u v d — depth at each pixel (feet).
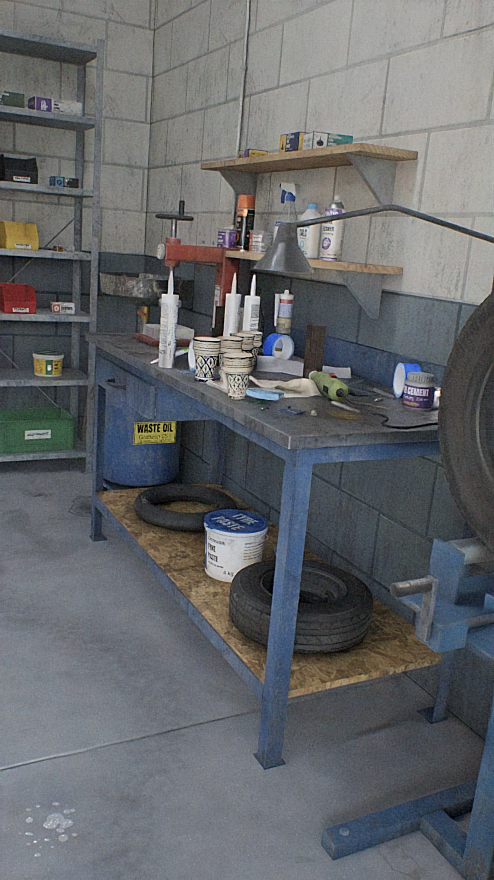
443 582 4.714
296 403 6.343
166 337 7.479
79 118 11.528
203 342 6.771
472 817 5.022
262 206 9.732
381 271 7.185
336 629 6.479
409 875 5.143
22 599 8.523
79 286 13.238
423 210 7.029
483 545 4.723
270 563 7.432
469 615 4.516
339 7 8.046
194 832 5.372
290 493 5.527
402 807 5.588
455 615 4.248
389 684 7.417
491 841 4.876
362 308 7.943
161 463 11.394
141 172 13.273
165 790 5.759
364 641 6.873
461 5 6.470
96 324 13.627
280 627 5.777
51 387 13.564
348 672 6.347
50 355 12.541
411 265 7.219
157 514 9.086
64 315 12.261
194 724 6.586
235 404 6.116
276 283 9.519
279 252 5.522
